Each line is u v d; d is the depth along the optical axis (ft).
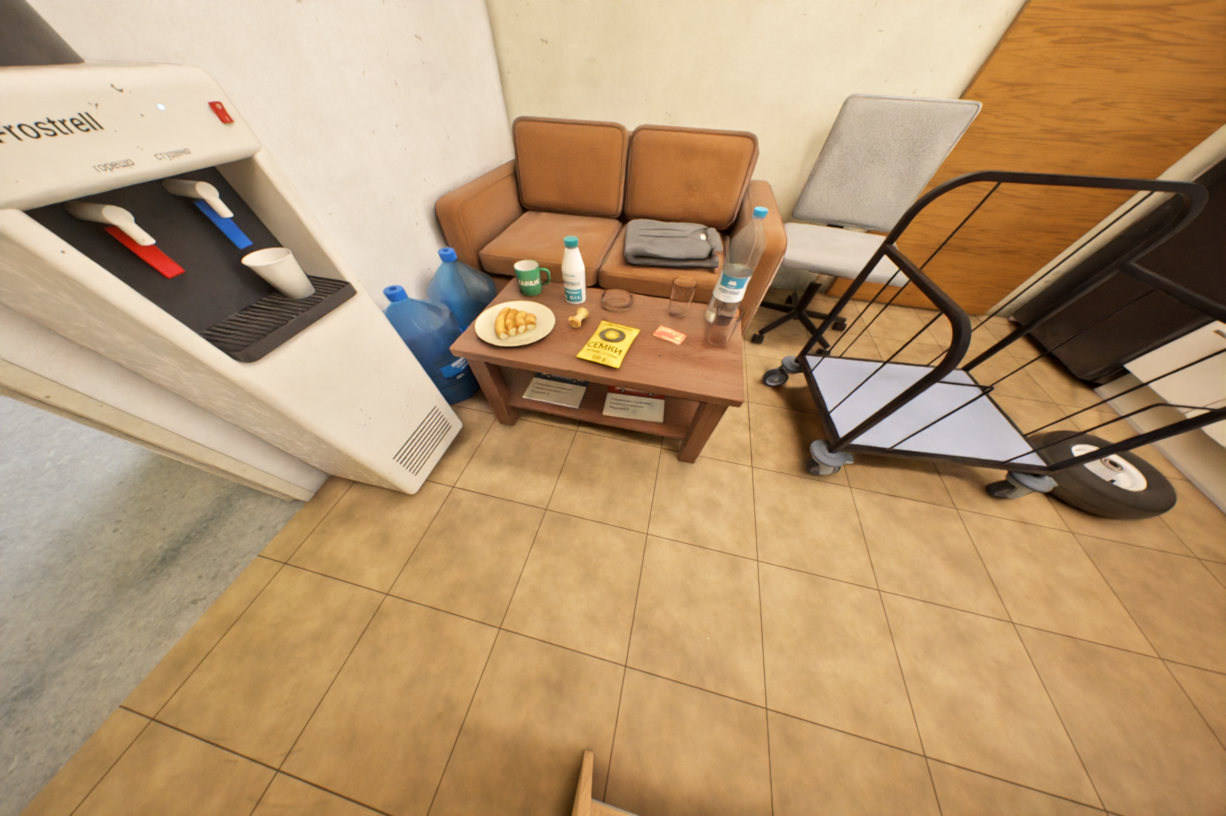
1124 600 2.764
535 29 4.140
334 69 2.619
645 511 3.190
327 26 2.512
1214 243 3.562
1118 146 3.740
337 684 2.293
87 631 2.461
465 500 3.223
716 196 4.146
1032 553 3.007
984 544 3.052
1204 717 2.282
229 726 2.143
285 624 2.517
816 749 2.134
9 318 1.543
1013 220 4.497
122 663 2.342
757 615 2.629
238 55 2.085
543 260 3.958
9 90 0.955
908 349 5.022
